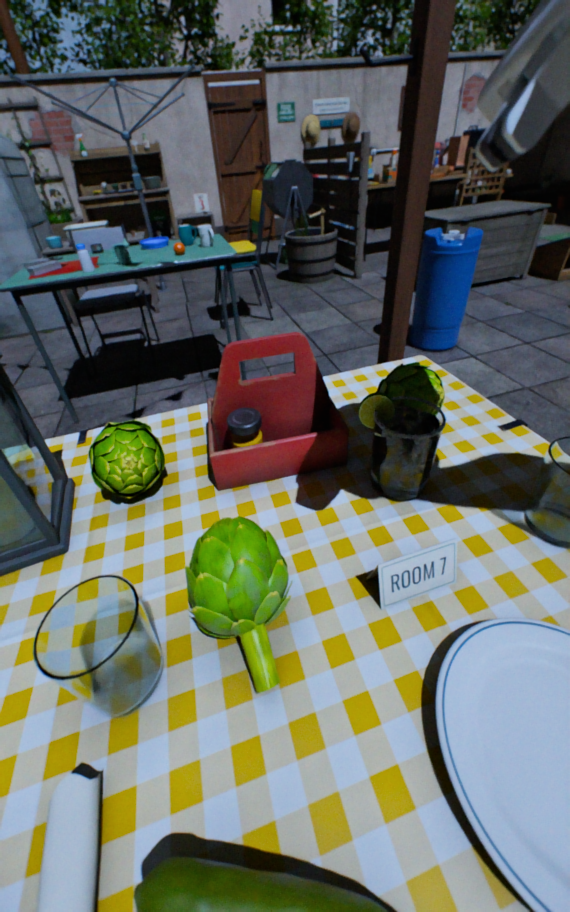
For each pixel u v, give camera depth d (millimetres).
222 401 497
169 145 5222
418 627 338
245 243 3077
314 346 2732
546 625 311
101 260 1968
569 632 305
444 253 2144
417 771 261
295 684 309
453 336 2447
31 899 228
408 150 802
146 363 2731
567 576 365
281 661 324
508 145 169
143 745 285
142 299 4093
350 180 3682
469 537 409
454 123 6140
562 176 6656
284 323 3153
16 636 361
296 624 349
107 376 2610
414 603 356
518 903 212
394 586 348
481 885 219
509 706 279
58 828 233
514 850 217
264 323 3192
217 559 297
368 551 405
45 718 304
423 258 2278
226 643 340
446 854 229
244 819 248
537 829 229
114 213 5472
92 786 253
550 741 261
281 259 4918
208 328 3207
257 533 315
